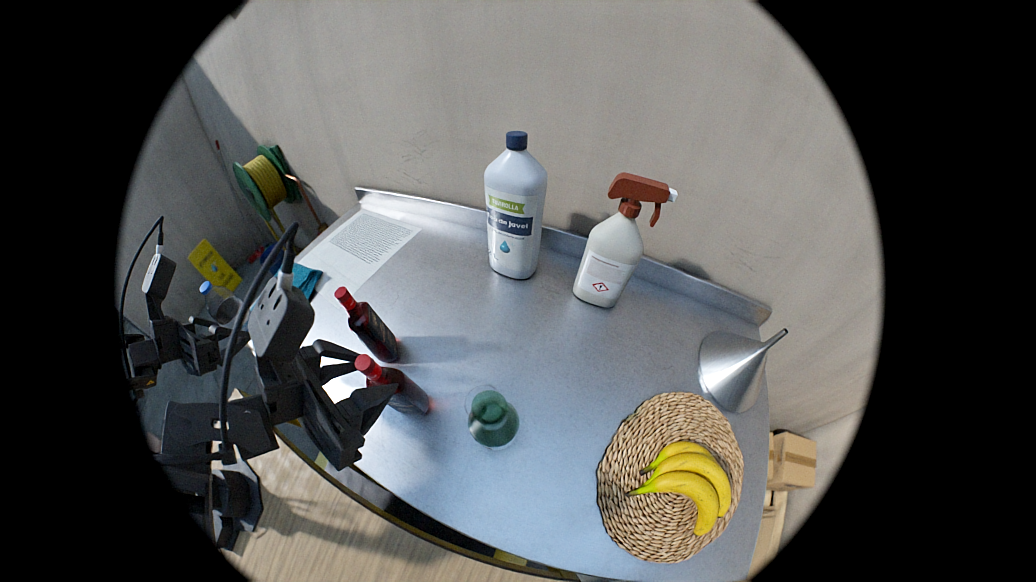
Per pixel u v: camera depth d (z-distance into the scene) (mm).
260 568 164
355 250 605
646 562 181
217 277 1492
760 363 281
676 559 168
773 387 535
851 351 254
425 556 287
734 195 302
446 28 292
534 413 355
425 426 342
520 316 470
